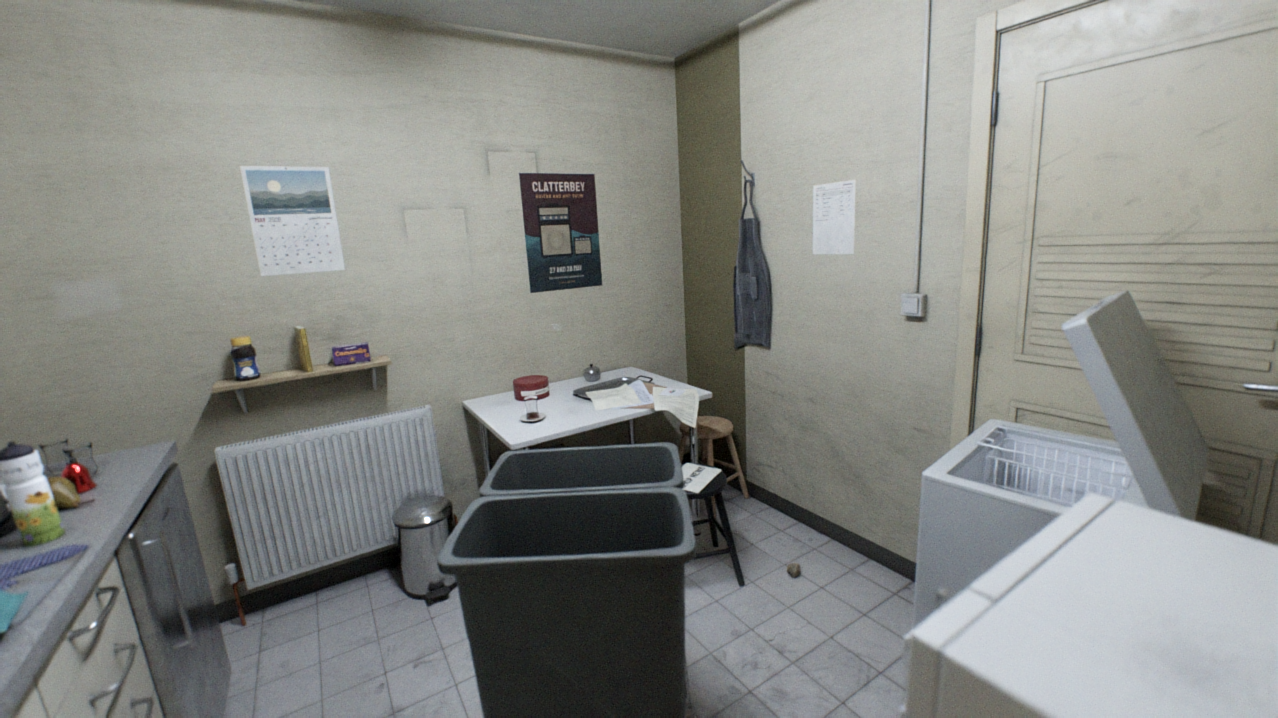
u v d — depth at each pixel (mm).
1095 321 1070
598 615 1032
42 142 1699
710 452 2746
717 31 2582
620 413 2234
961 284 1820
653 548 1264
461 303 2504
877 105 1987
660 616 1038
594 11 2275
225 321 2030
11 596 843
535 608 1030
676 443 3337
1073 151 1510
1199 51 1266
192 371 1997
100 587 1114
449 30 2308
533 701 1088
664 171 3005
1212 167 1279
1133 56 1365
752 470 2919
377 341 2331
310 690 1795
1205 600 519
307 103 2072
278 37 1993
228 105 1943
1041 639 487
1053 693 430
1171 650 463
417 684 1799
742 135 2594
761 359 2726
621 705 1081
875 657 1798
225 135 1951
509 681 1080
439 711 1687
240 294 2044
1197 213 1315
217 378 2042
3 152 1655
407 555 2206
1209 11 1240
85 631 974
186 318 1965
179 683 1334
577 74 2649
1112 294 1483
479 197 2479
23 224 1702
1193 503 1051
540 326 2735
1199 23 1258
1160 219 1376
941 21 1750
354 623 2118
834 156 2179
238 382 1980
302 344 2059
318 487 2192
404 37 2219
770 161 2471
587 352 2904
